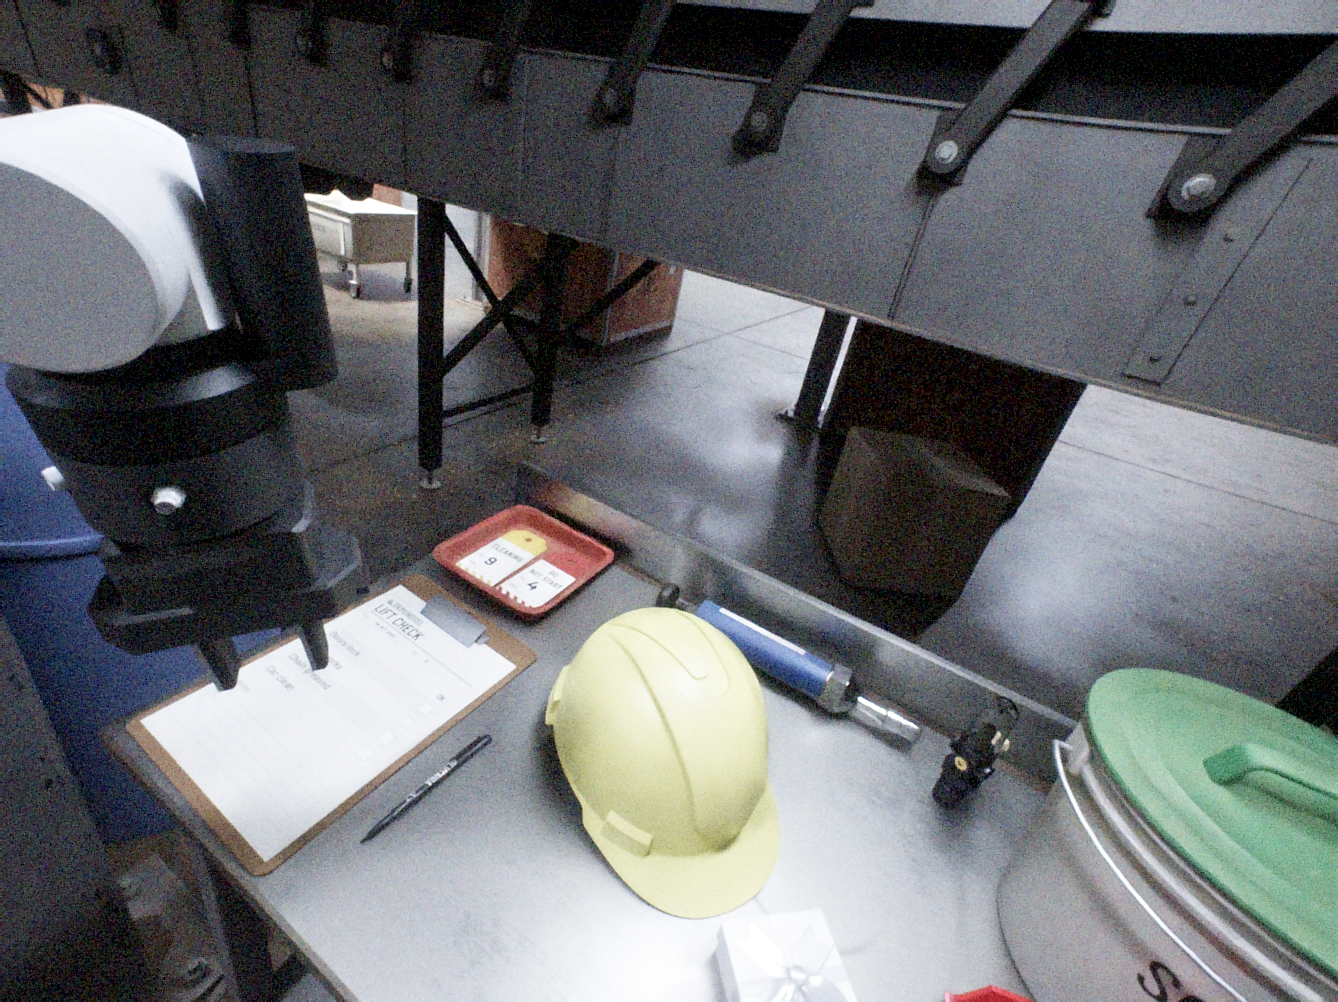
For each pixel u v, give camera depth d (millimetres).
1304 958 345
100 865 875
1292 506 4414
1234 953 376
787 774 650
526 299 4826
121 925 943
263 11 2122
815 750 685
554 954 469
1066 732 669
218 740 568
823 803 627
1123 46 1155
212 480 254
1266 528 3942
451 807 555
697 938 496
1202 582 3113
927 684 736
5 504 870
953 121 1203
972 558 2449
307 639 353
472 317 4969
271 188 225
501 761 605
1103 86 1184
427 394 2374
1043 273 1243
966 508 2335
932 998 491
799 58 1298
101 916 909
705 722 503
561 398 3764
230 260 235
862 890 555
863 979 493
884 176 1330
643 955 479
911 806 642
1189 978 399
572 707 560
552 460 3027
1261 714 509
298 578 315
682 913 507
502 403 3536
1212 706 508
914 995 490
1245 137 1018
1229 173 1039
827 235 1431
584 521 940
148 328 197
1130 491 4120
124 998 1007
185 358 237
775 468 3416
